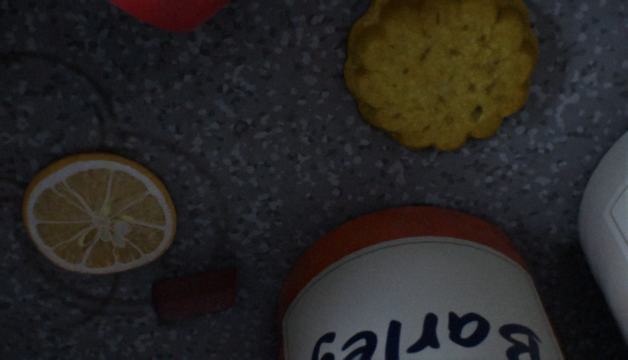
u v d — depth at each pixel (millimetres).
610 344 374
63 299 344
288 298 333
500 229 340
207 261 339
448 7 279
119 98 302
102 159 310
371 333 283
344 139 316
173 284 338
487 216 337
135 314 350
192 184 321
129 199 320
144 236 329
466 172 326
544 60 305
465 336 276
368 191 328
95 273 335
